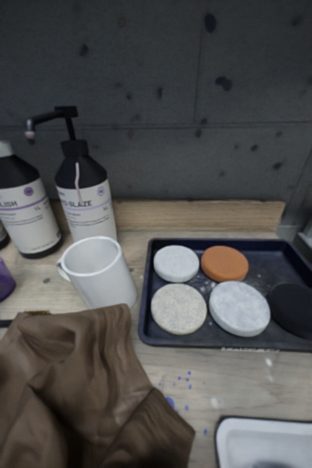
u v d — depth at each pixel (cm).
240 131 37.8
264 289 33.1
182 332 26.1
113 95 35.4
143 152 40.8
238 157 40.6
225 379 23.0
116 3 29.2
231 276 32.5
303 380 22.9
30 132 20.7
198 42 31.1
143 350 25.8
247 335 25.8
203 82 33.8
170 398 21.6
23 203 33.9
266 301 31.2
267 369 23.8
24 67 33.8
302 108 35.4
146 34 30.8
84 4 29.4
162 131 38.4
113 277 26.5
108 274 25.8
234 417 20.4
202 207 43.7
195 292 30.8
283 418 20.4
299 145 38.8
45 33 31.3
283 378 23.1
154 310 28.4
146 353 25.5
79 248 30.4
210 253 36.9
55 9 29.8
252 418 20.4
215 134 38.3
